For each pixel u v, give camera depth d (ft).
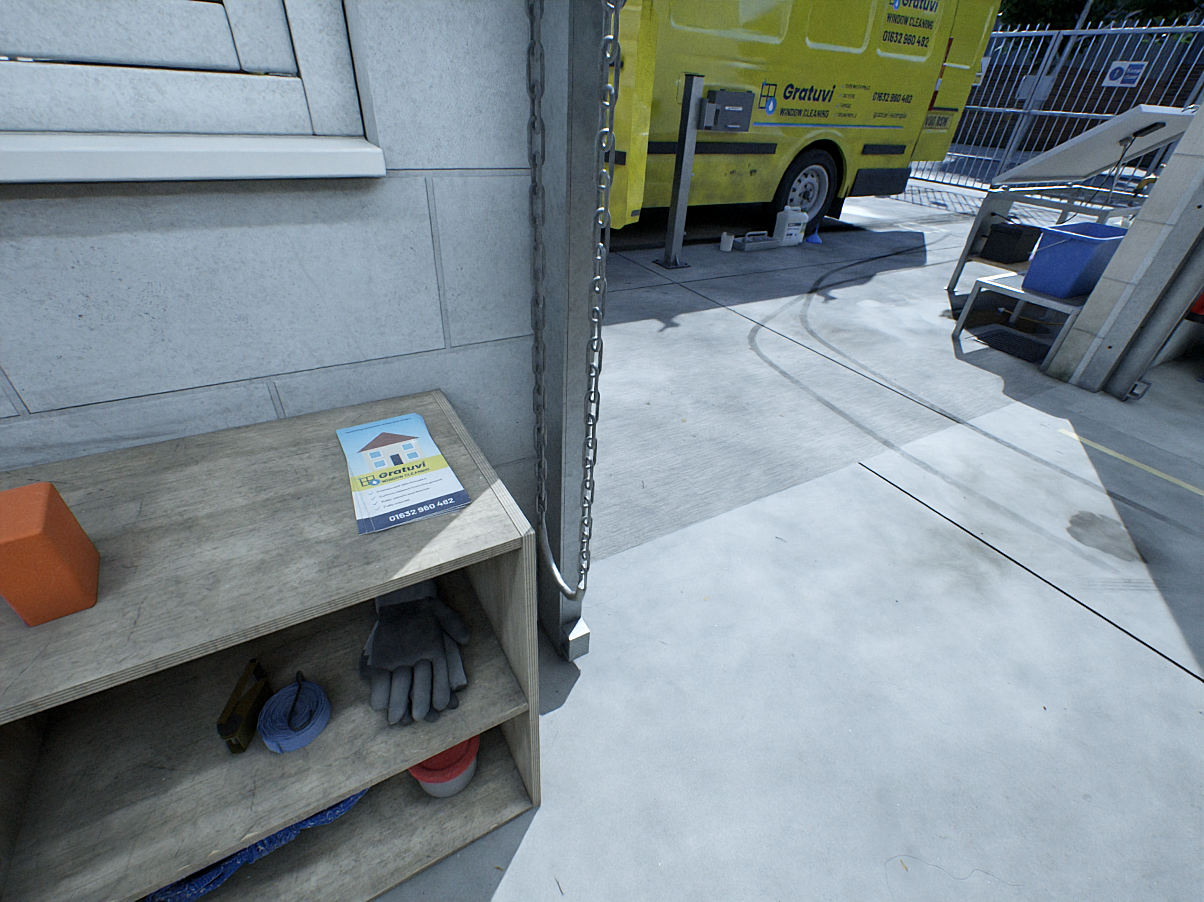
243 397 2.168
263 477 1.950
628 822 2.910
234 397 2.151
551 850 2.784
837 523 5.055
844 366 8.074
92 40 1.675
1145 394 7.823
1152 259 6.912
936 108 15.963
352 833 2.755
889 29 13.122
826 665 3.783
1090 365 7.712
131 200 1.707
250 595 1.518
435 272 2.288
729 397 7.020
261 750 2.120
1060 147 9.501
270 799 1.981
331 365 2.274
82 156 1.538
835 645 3.925
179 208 1.774
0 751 1.879
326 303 2.140
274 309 2.061
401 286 2.249
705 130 11.951
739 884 2.710
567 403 2.586
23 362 1.778
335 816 2.752
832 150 14.486
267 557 1.637
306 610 1.497
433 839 2.753
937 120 16.314
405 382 2.478
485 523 1.816
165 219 1.771
